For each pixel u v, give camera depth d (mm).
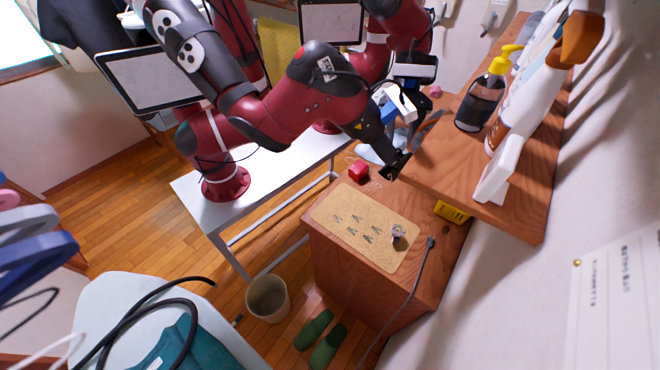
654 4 432
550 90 357
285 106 358
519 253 403
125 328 675
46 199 1918
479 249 623
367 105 403
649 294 174
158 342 649
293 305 1424
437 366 470
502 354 300
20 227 229
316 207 908
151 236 1711
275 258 1609
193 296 730
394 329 1076
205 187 984
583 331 208
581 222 294
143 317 693
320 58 327
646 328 164
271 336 1324
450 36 1548
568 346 214
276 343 1303
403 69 532
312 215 886
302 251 1642
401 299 806
